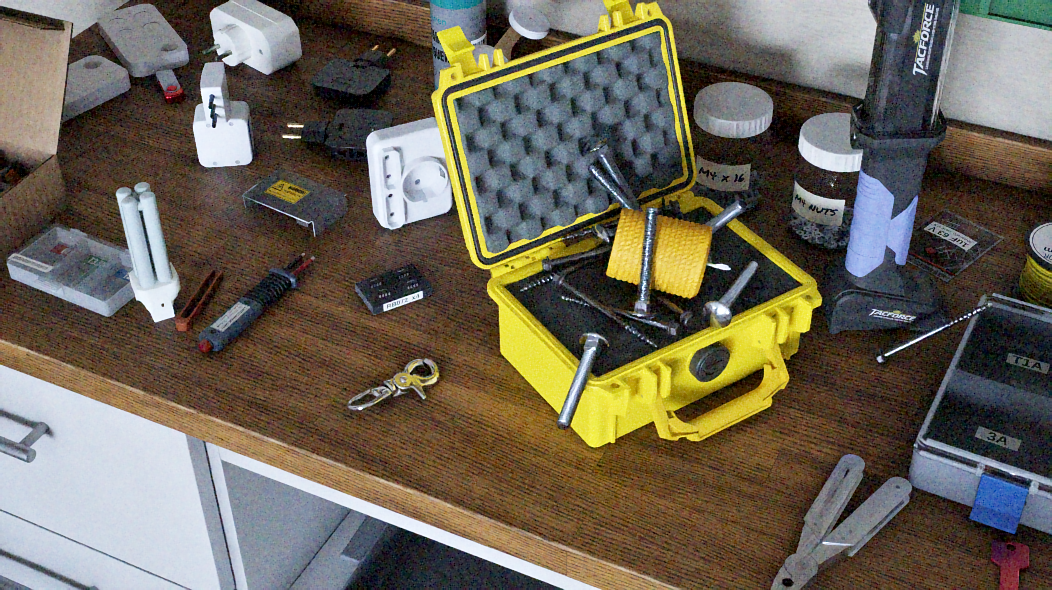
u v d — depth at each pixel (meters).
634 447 1.001
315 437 1.012
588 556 0.924
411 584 1.272
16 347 1.095
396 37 1.464
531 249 1.063
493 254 1.049
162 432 1.085
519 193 1.047
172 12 1.520
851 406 1.031
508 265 1.054
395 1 1.438
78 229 1.213
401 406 1.036
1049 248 1.089
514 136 1.037
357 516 1.340
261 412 1.033
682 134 1.113
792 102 1.296
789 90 1.292
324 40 1.468
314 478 1.014
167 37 1.442
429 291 1.133
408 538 1.313
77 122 1.348
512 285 1.042
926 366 1.064
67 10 1.691
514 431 1.015
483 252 1.044
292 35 1.400
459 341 1.092
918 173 1.008
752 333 1.028
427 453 0.998
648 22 1.075
